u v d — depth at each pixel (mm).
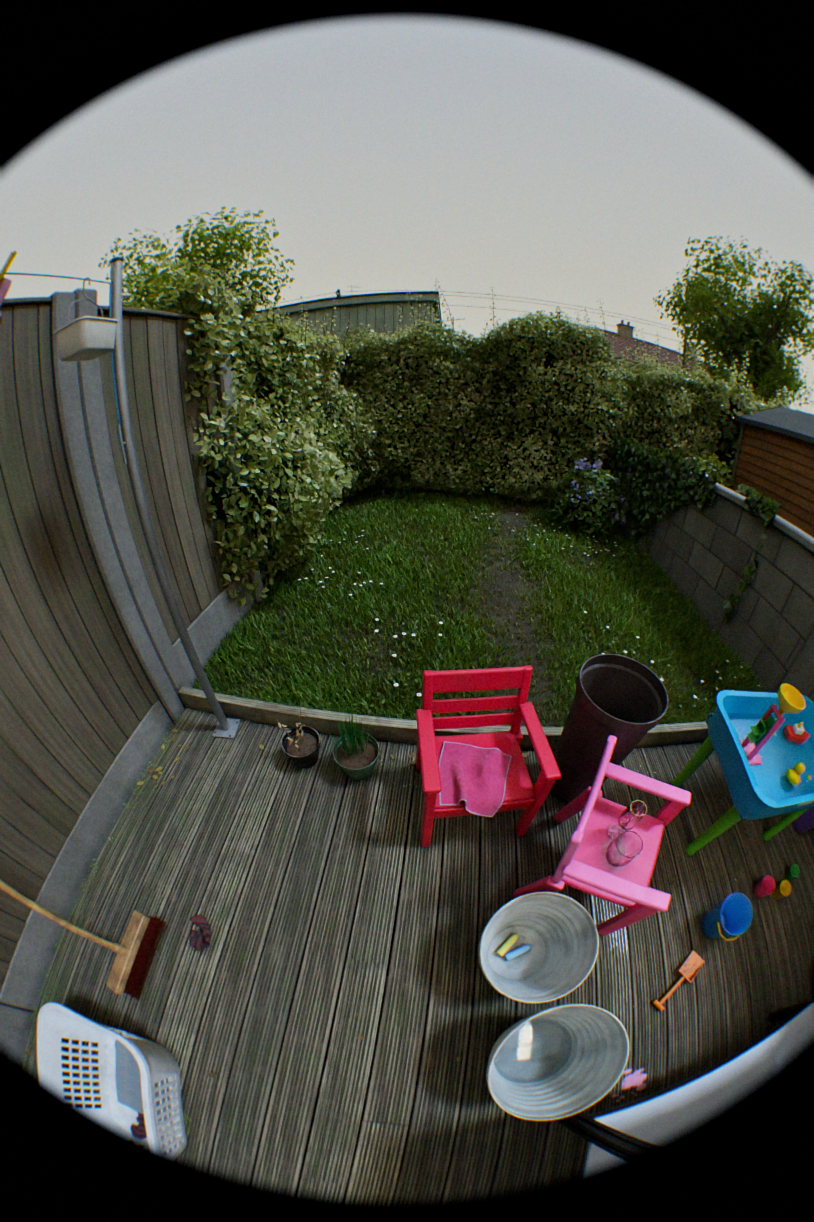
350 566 2733
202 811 1084
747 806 618
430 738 978
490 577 2659
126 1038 220
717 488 1904
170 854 913
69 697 866
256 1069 341
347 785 1239
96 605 1003
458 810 916
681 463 2263
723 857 781
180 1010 449
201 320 1225
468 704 1085
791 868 583
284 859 974
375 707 1565
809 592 1116
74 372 667
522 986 571
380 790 1224
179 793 1134
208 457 1589
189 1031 394
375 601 2356
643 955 589
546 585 2504
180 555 1520
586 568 2781
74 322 402
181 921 715
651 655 1810
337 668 1817
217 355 1307
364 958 707
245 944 700
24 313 382
